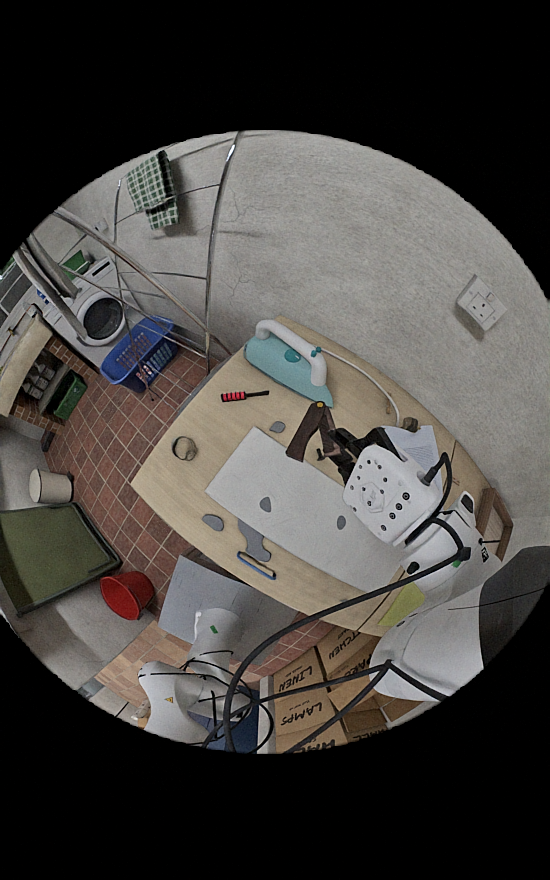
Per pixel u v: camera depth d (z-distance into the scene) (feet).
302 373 1.366
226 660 0.790
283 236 0.922
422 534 0.409
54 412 3.157
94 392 3.860
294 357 1.352
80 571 1.751
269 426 1.503
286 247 1.024
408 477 0.482
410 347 1.207
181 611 1.428
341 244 0.780
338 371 1.635
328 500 1.338
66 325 1.989
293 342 1.181
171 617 1.393
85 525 2.672
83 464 3.361
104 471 3.330
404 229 0.388
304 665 1.902
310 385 1.403
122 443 3.494
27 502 1.774
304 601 1.150
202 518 1.310
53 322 1.615
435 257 0.422
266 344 1.413
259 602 1.493
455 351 0.878
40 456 3.161
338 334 1.653
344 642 1.906
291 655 2.298
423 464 1.409
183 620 1.392
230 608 1.468
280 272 1.321
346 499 0.758
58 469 3.309
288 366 1.383
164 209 0.655
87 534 2.596
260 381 1.604
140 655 1.990
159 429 3.559
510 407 0.653
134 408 3.693
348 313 1.357
